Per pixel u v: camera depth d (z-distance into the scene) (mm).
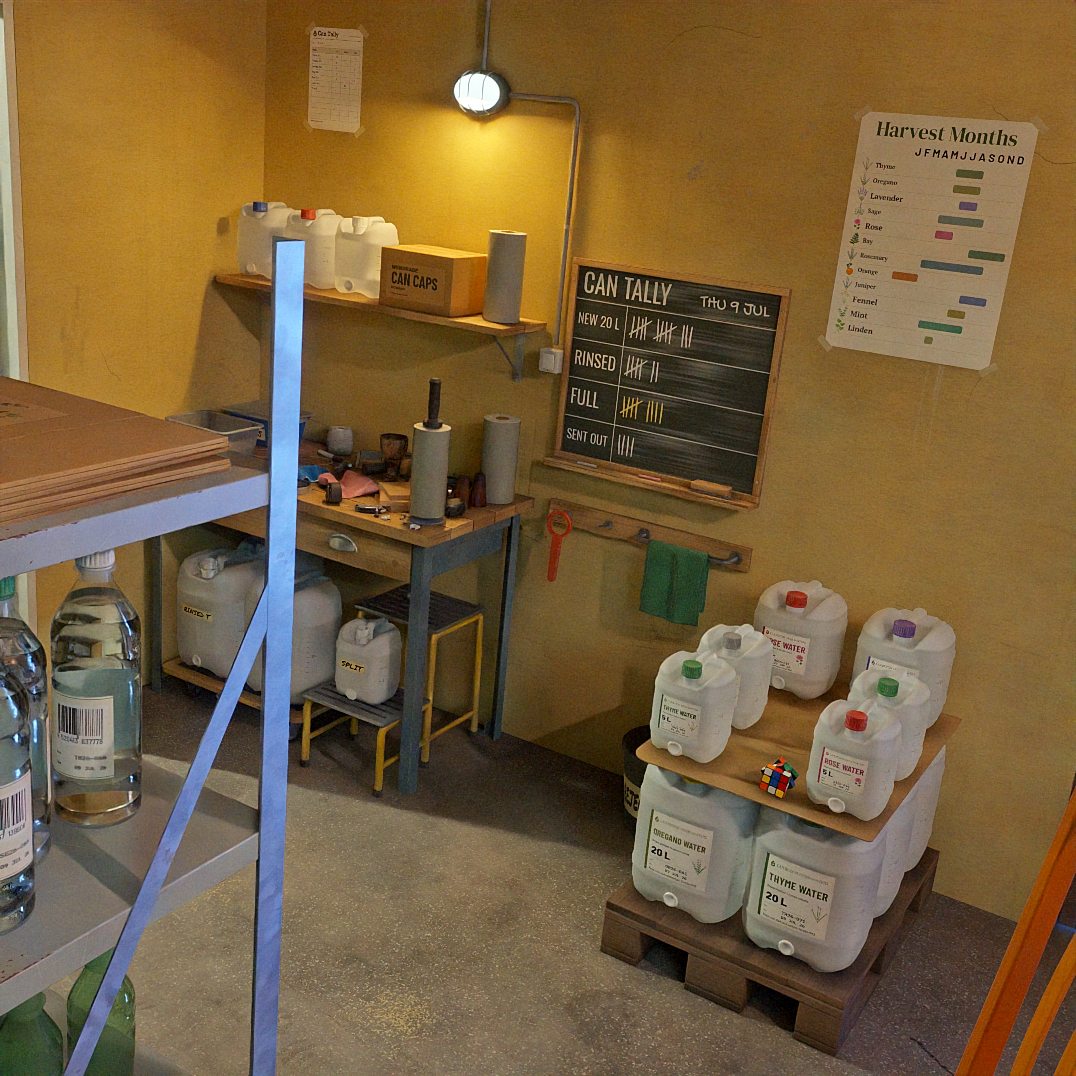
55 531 940
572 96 3586
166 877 1152
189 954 2996
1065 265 3022
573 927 3227
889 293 3246
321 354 4270
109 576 4068
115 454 1017
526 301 3810
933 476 3291
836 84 3205
